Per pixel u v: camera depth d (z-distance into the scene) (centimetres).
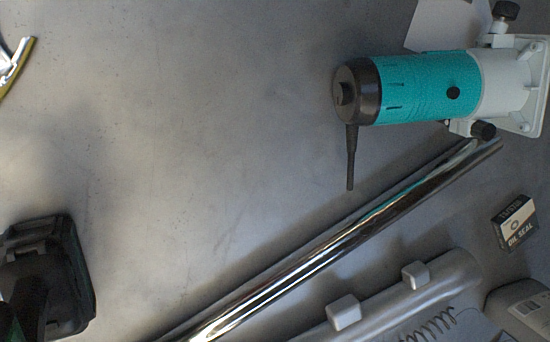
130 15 33.8
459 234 55.1
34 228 35.4
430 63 37.5
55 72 33.3
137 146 37.5
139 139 37.4
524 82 38.6
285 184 43.8
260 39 37.9
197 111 38.2
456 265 51.0
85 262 38.9
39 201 36.3
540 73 37.7
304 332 49.7
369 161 46.3
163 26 34.9
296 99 41.0
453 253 52.7
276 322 49.7
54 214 37.1
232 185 41.8
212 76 37.6
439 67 37.4
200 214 41.8
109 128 36.2
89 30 33.2
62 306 32.6
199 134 39.0
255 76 38.9
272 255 46.2
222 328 43.0
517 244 57.2
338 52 40.8
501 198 55.5
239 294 43.8
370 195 47.9
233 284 45.8
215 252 43.8
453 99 37.3
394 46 42.6
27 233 34.6
